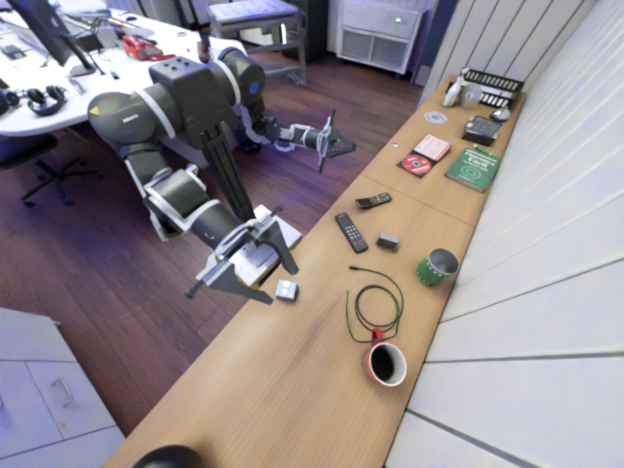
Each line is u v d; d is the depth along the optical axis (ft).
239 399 1.604
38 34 4.087
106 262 5.107
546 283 1.057
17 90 4.680
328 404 1.584
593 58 2.112
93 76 5.043
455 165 2.919
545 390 0.766
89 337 4.213
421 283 2.085
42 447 2.385
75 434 2.746
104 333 4.251
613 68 1.633
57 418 2.747
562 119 1.969
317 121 8.388
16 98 4.220
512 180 2.263
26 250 5.304
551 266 1.073
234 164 2.218
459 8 4.086
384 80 10.315
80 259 5.155
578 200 1.163
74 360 3.724
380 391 1.624
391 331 1.852
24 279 4.887
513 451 0.750
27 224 5.744
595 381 0.648
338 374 1.685
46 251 5.283
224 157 2.079
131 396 3.697
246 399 1.604
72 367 3.574
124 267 5.032
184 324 4.330
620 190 0.953
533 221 1.452
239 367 1.716
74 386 3.307
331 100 9.290
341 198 2.701
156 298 4.624
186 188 0.915
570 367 0.733
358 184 2.834
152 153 1.437
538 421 0.730
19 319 3.596
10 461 2.106
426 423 1.286
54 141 5.428
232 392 1.628
